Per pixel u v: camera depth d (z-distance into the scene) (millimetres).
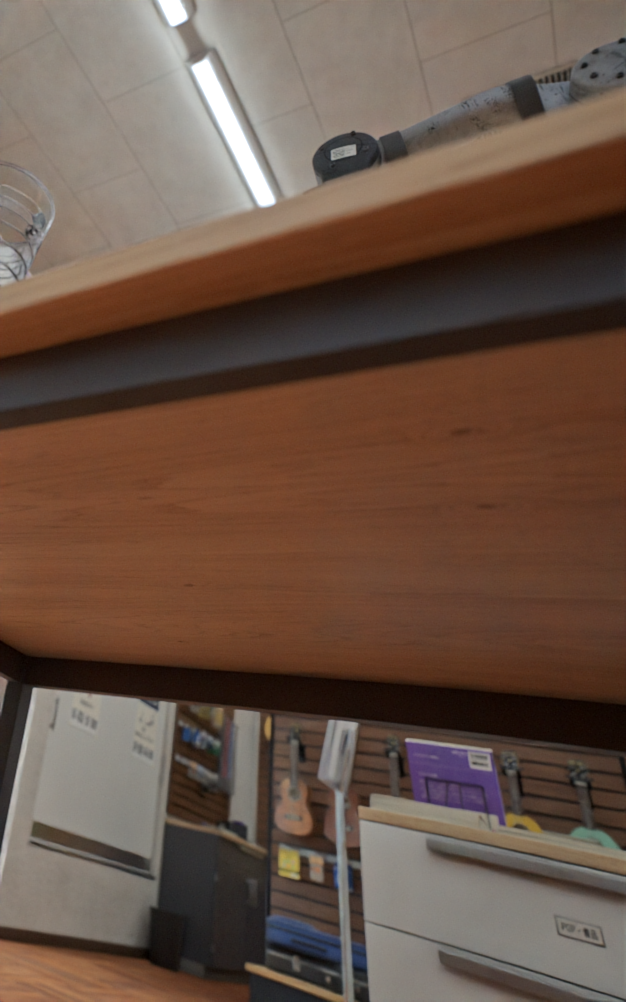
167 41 3289
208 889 4925
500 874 1577
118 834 4896
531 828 3319
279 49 3198
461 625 635
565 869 1510
